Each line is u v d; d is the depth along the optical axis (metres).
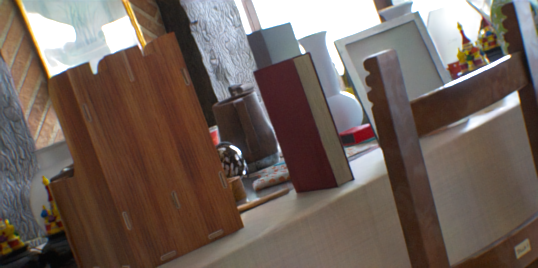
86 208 1.860
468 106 1.795
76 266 2.145
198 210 1.810
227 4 4.558
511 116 2.152
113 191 1.744
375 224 1.859
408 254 1.739
